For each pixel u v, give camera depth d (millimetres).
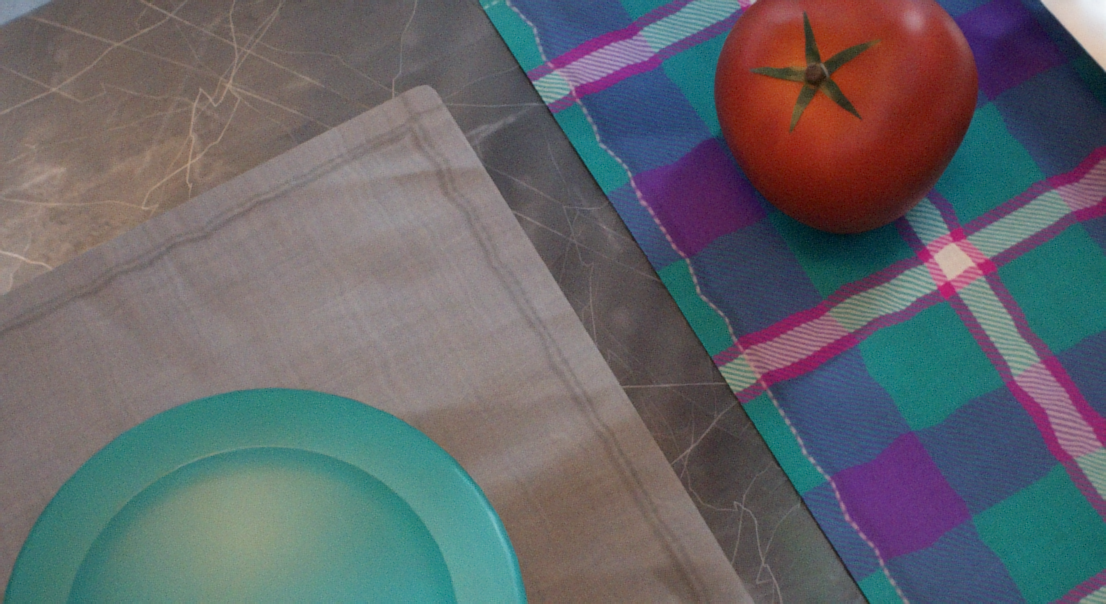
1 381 572
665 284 578
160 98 610
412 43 615
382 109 604
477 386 568
